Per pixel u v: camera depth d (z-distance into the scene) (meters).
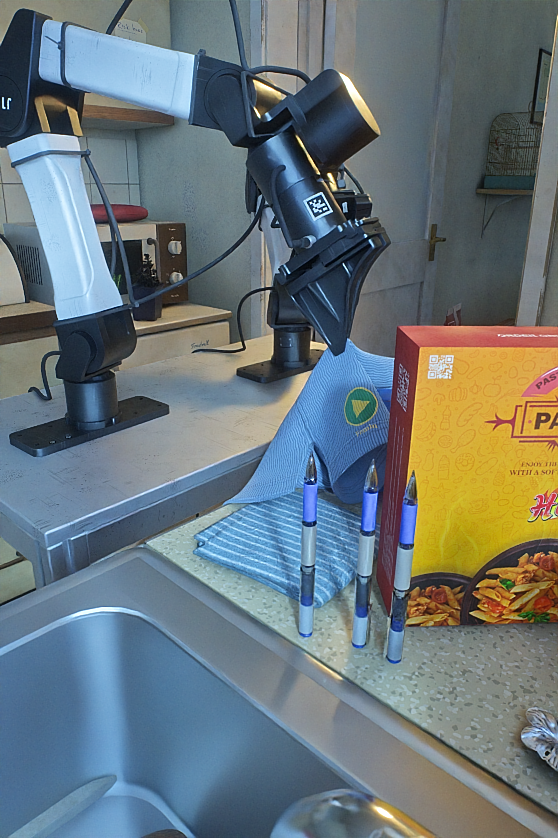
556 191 1.235
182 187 2.066
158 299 1.788
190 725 0.441
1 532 0.623
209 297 2.111
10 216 1.931
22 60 0.595
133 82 0.584
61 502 0.592
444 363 0.376
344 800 0.147
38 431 0.734
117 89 0.592
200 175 1.988
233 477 0.711
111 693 0.484
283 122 0.583
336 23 1.767
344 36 1.807
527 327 0.430
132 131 2.163
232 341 2.084
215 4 1.759
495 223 3.224
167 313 1.892
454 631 0.446
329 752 0.349
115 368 1.637
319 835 0.143
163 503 0.639
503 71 2.893
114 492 0.612
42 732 0.458
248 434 0.759
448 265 2.980
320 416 0.635
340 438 0.603
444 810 0.316
